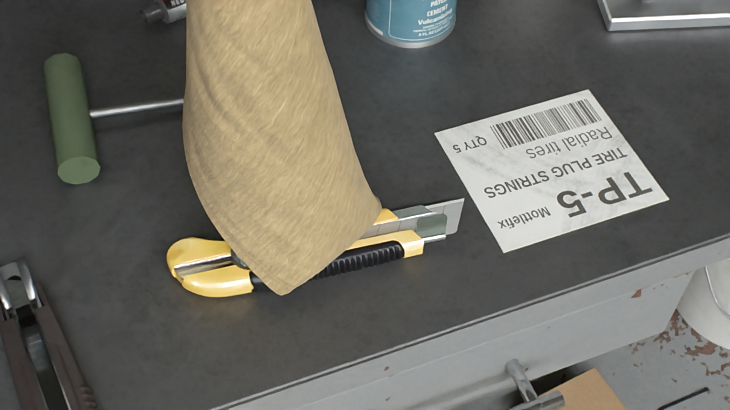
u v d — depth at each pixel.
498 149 0.694
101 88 0.720
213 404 0.569
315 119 0.523
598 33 0.772
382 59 0.747
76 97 0.679
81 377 0.565
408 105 0.719
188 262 0.610
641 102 0.728
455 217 0.641
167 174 0.672
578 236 0.650
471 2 0.791
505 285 0.625
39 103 0.709
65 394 0.555
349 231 0.591
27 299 0.602
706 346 1.384
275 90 0.499
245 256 0.593
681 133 0.710
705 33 0.776
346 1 0.787
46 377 0.566
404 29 0.742
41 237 0.637
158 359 0.585
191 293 0.614
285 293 0.599
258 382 0.578
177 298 0.612
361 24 0.771
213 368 0.583
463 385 0.706
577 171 0.684
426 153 0.691
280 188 0.545
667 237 0.652
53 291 0.612
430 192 0.670
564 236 0.650
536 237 0.648
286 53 0.487
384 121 0.708
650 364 1.364
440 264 0.633
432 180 0.676
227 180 0.552
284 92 0.502
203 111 0.529
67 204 0.654
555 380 1.345
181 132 0.696
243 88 0.499
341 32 0.764
